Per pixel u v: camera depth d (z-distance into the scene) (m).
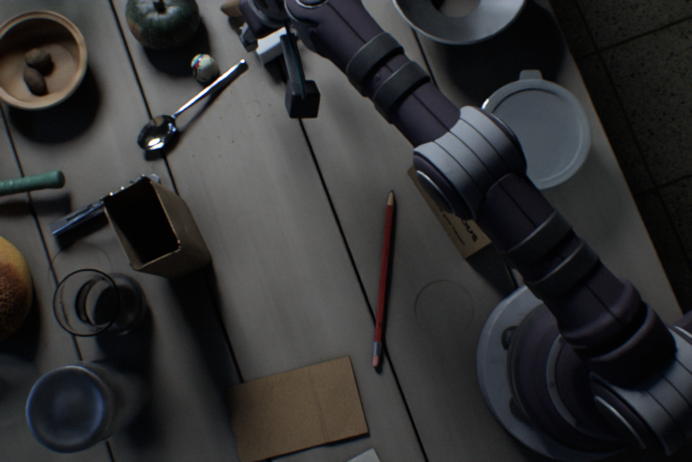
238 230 0.778
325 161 0.785
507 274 0.766
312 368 0.754
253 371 0.760
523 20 0.799
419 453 0.746
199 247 0.724
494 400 0.705
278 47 0.778
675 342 0.478
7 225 0.785
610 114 1.558
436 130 0.473
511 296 0.730
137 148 0.792
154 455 0.752
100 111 0.798
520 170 0.472
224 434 0.752
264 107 0.794
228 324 0.766
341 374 0.753
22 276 0.740
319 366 0.754
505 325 0.713
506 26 0.735
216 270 0.773
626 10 1.585
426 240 0.772
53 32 0.795
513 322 0.713
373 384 0.755
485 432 0.747
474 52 0.796
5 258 0.732
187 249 0.672
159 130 0.791
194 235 0.726
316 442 0.748
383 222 0.776
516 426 0.701
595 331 0.465
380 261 0.771
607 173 0.776
